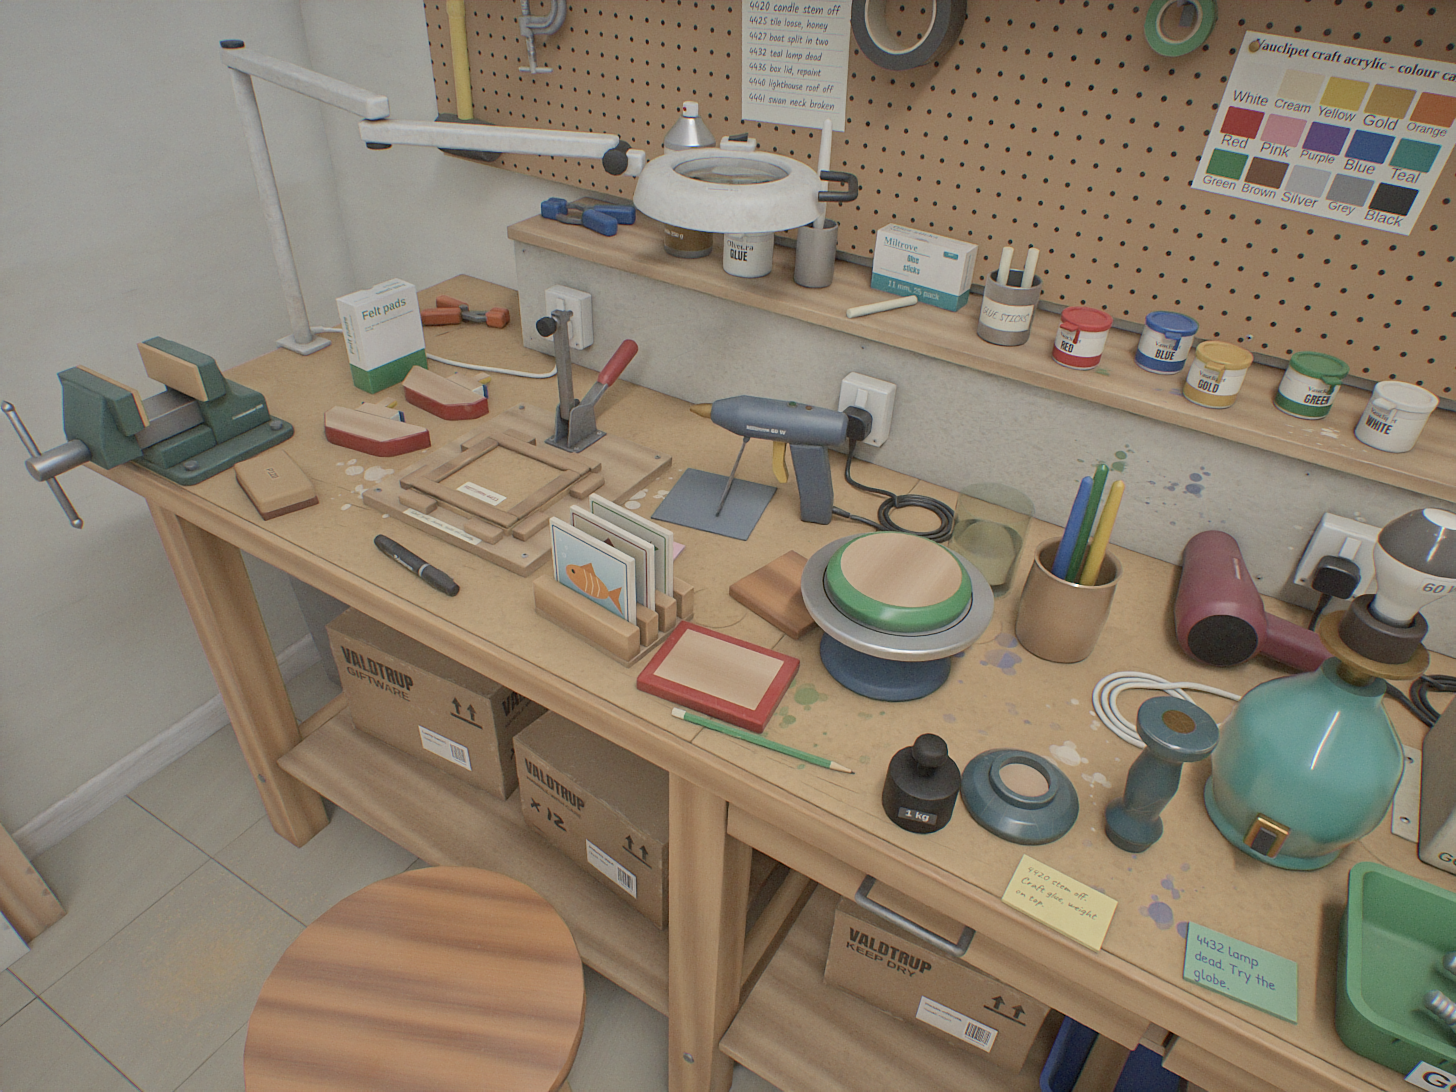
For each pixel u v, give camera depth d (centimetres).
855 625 86.7
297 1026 89.2
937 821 78.9
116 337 154.4
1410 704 93.4
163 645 181.3
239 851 175.0
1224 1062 77.4
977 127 112.2
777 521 114.9
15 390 144.4
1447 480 91.8
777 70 121.1
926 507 118.2
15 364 143.2
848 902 125.7
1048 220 113.2
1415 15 87.6
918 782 78.4
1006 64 107.3
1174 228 106.7
